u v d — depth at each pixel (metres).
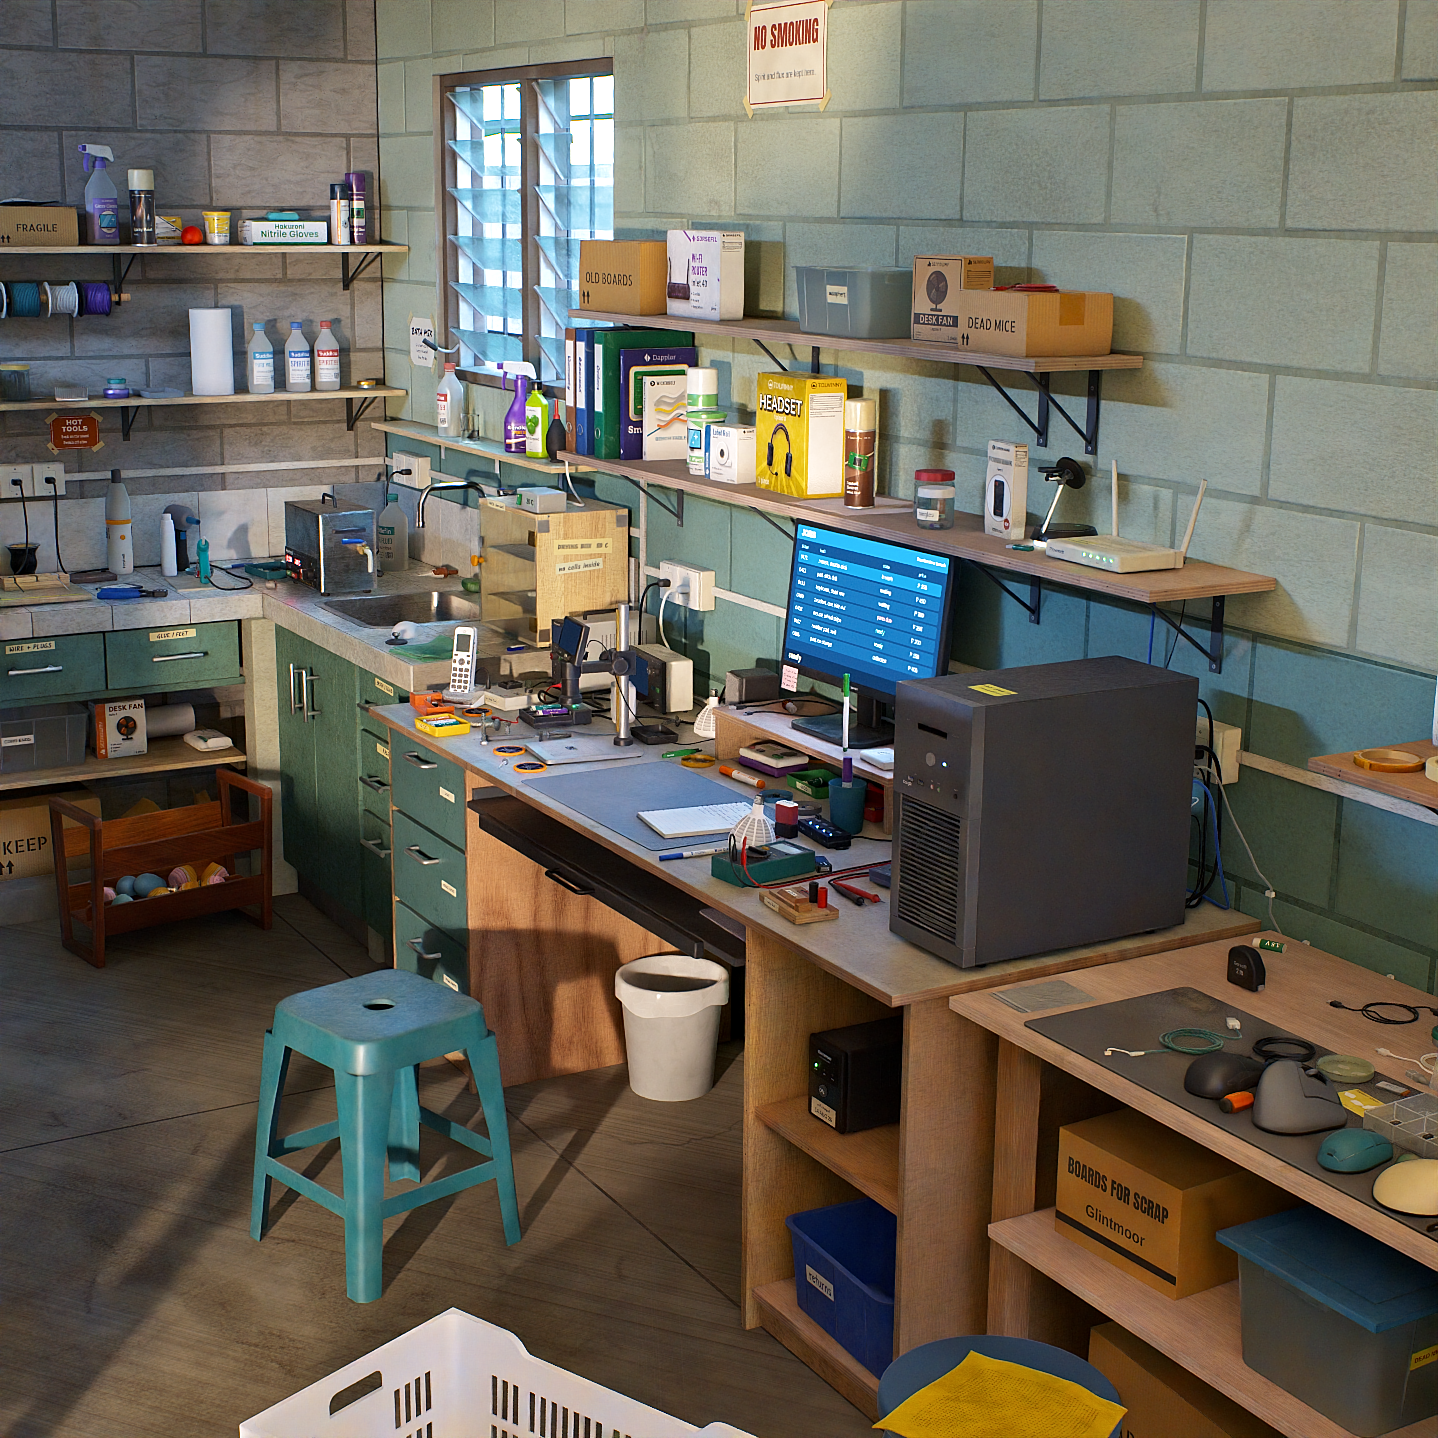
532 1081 4.686
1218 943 3.326
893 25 4.029
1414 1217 2.428
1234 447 3.377
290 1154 4.319
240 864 5.927
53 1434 3.340
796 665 4.303
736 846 3.735
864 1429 3.377
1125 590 3.252
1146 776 3.273
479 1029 3.860
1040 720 3.148
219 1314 3.702
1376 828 3.208
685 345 4.757
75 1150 4.327
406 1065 3.752
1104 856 3.264
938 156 3.951
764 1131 3.601
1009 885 3.183
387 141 6.172
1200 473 3.449
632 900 3.832
